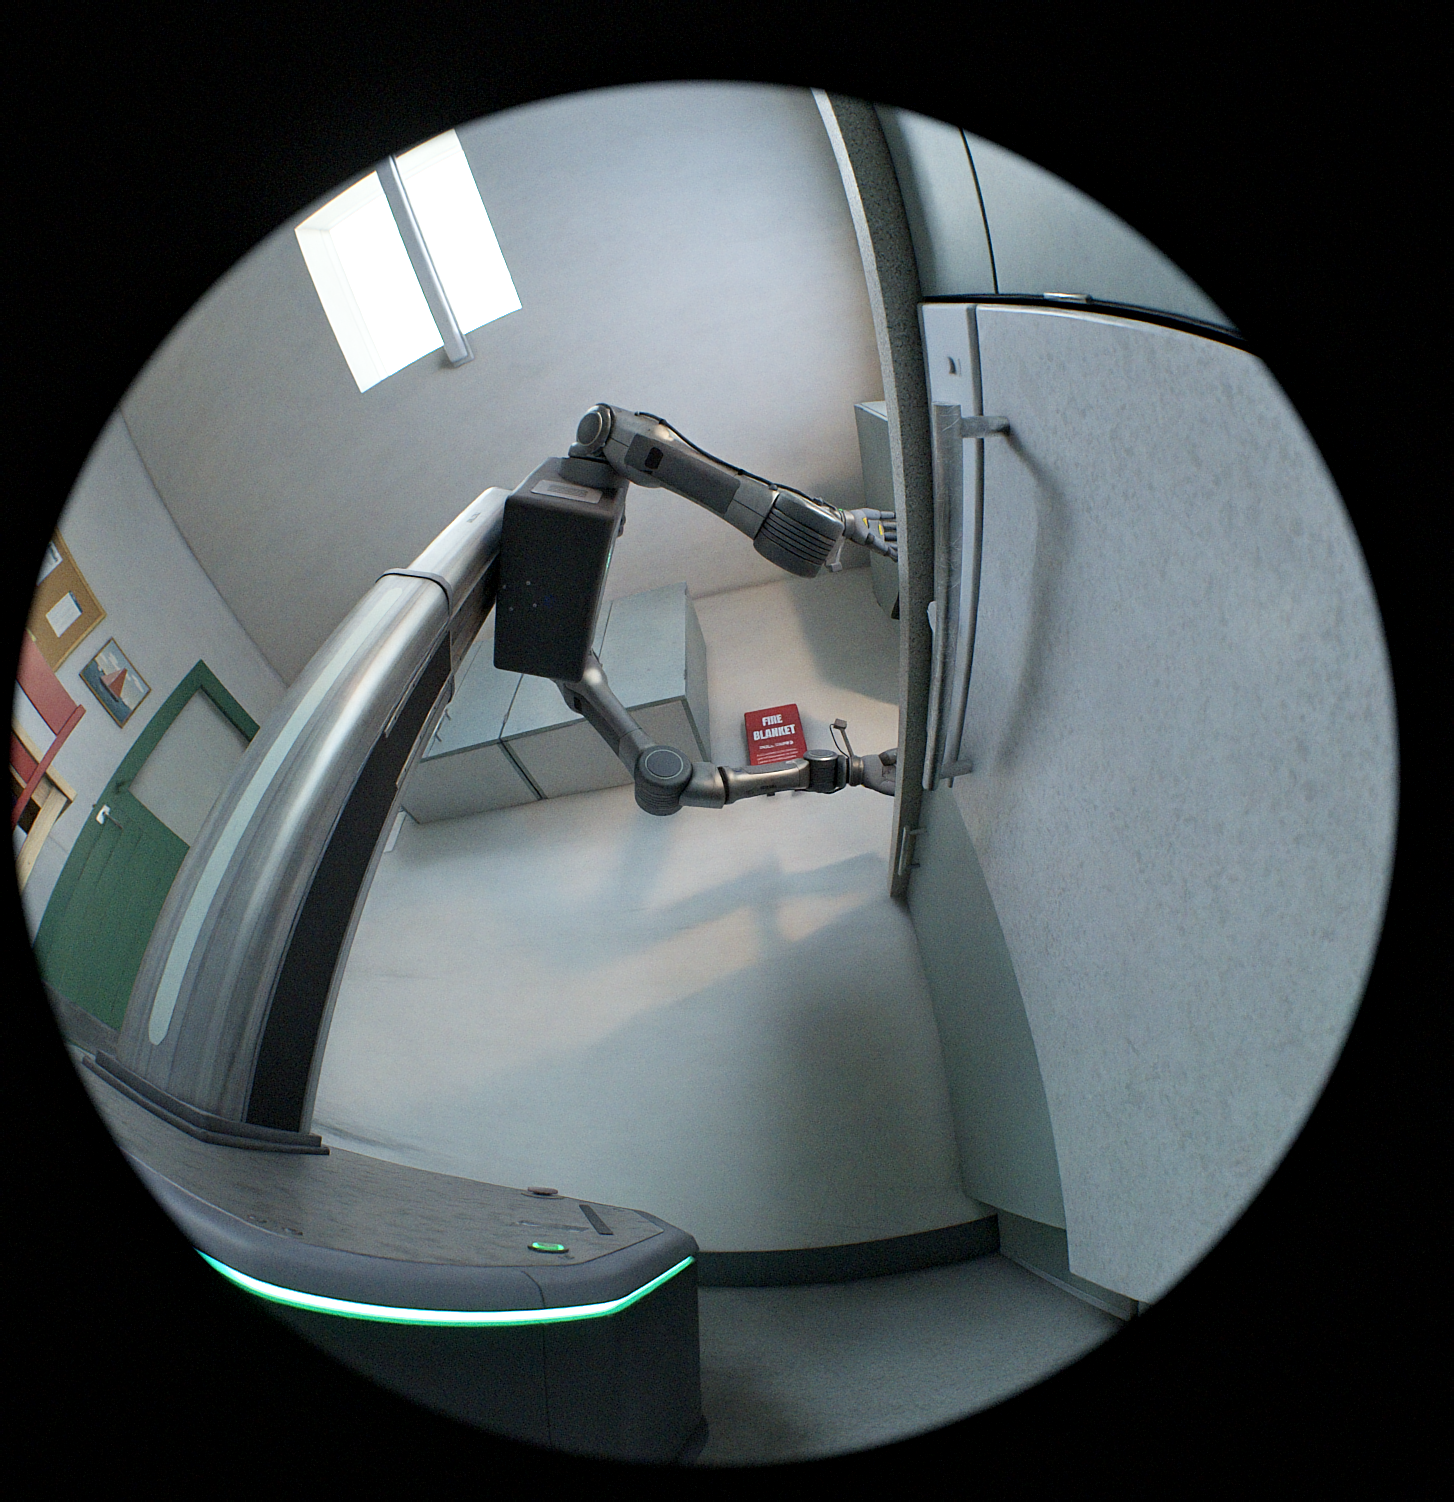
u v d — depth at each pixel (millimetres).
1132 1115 225
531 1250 175
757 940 1214
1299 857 111
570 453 785
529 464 1835
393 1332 78
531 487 729
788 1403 229
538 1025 1184
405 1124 1034
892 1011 1012
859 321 1397
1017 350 219
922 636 627
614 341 1471
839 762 1004
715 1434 178
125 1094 132
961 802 619
